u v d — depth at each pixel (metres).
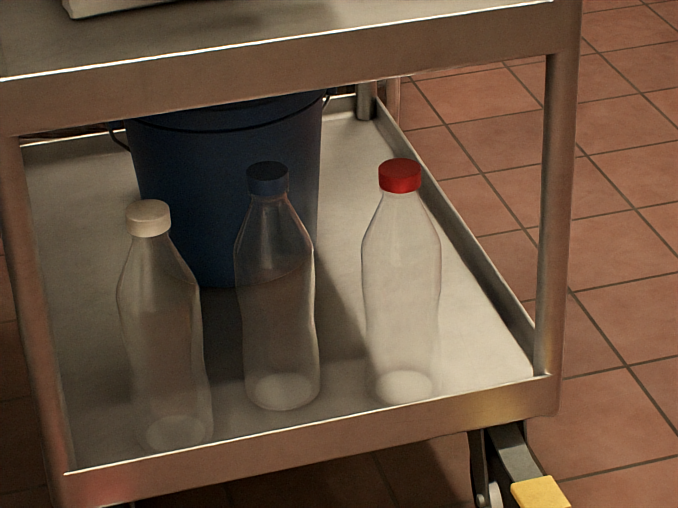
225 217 1.339
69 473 1.131
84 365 1.293
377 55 1.016
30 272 1.031
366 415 1.184
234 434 1.204
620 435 1.471
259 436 1.164
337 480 1.428
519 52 1.047
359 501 1.401
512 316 1.325
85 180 1.582
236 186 1.320
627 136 2.017
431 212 1.499
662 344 1.601
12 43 1.061
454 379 1.257
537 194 1.889
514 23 1.033
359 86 1.661
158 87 0.983
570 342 1.610
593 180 1.916
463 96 2.141
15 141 0.981
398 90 1.965
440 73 2.211
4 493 1.428
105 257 1.446
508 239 1.798
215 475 1.172
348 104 1.687
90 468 1.135
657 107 2.089
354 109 1.693
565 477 1.420
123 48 1.046
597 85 2.157
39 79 0.957
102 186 1.569
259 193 1.130
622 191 1.889
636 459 1.439
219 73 0.990
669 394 1.525
